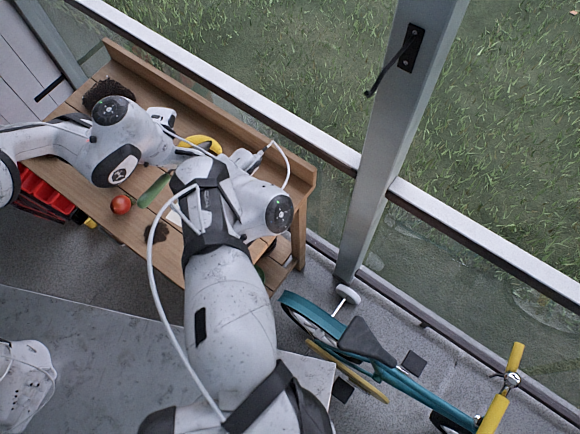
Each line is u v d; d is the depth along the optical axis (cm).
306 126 131.7
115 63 160.4
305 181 138.5
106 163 85.2
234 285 53.1
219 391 46.5
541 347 198.2
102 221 135.3
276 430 45.3
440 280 211.7
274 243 185.0
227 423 43.9
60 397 112.1
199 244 56.7
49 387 112.9
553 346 198.3
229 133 146.9
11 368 102.4
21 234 226.9
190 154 98.7
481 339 200.3
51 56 225.7
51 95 239.9
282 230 77.7
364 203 134.2
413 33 73.1
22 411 109.9
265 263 196.2
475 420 134.0
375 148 107.4
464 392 191.3
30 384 107.3
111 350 116.4
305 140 130.7
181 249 131.0
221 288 52.5
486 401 189.6
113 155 85.5
